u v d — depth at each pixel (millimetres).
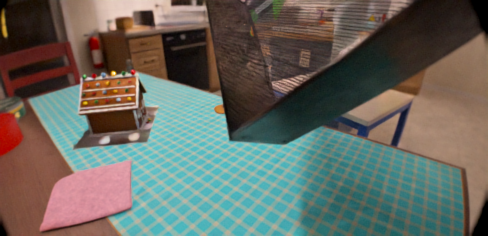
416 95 2977
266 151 546
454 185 410
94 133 617
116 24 2092
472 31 144
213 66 2885
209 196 417
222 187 438
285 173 473
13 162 499
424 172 455
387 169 473
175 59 2423
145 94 928
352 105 232
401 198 395
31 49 1111
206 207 394
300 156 526
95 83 605
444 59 2974
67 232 336
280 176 464
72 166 495
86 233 338
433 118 2328
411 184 426
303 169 483
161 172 480
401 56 163
